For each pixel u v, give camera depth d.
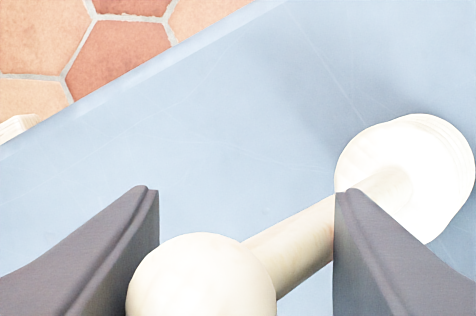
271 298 0.075
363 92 0.176
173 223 0.192
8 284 0.068
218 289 0.071
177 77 0.189
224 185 0.188
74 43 1.163
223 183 0.188
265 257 0.085
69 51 1.167
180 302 0.071
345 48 0.177
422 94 0.173
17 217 0.205
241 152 0.186
